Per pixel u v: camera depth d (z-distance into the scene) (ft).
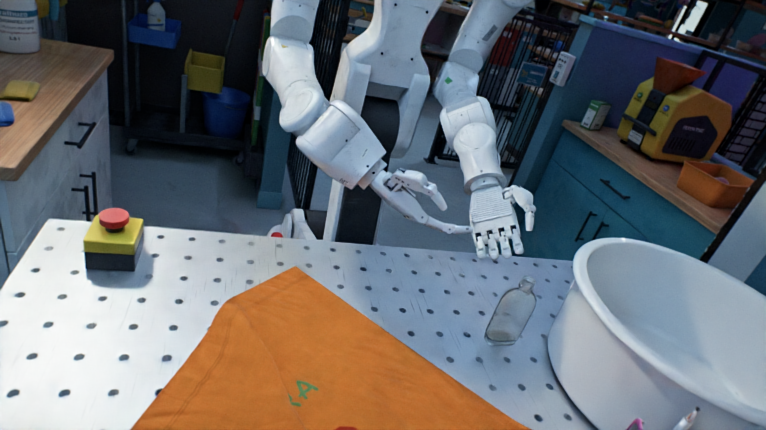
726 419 1.837
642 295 2.965
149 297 2.251
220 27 8.951
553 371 2.490
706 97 6.092
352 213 4.112
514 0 3.469
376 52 3.500
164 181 8.109
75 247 2.415
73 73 4.275
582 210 6.985
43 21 6.893
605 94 7.441
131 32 7.531
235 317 2.161
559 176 7.513
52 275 2.218
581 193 7.031
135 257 2.350
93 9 8.292
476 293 2.922
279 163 7.772
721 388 2.679
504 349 2.545
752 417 1.743
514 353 2.537
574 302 2.402
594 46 6.941
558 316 2.597
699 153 6.590
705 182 5.419
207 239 2.734
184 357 2.012
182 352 2.031
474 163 2.777
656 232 5.781
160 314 2.179
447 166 11.832
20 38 4.286
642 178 5.949
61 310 2.061
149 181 7.995
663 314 2.962
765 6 12.314
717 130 6.451
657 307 2.964
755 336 2.612
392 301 2.662
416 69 3.661
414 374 2.233
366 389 2.092
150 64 8.994
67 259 2.330
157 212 7.310
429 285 2.875
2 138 3.074
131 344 2.002
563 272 3.397
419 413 2.050
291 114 2.472
